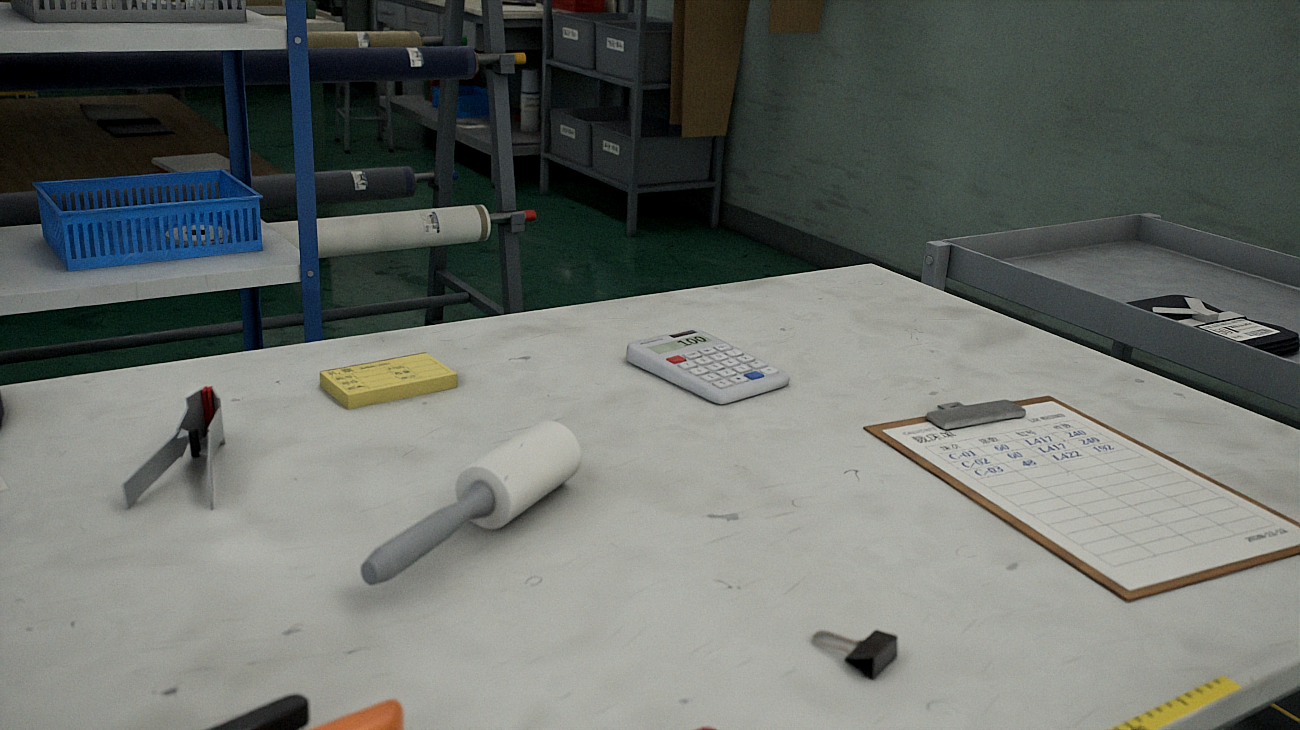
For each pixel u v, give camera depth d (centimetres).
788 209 484.4
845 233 457.7
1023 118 378.7
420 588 81.9
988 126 391.1
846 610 82.3
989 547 91.7
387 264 443.4
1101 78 352.6
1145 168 345.0
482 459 89.5
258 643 74.9
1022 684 75.4
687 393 117.2
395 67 291.2
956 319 143.8
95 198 237.0
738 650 77.1
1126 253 187.4
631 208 494.6
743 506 95.7
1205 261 185.2
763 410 114.3
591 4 561.6
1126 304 146.6
